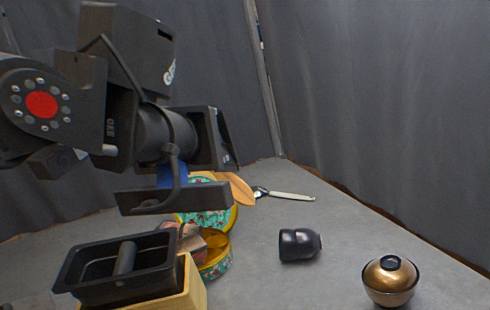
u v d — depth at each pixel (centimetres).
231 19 105.8
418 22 67.6
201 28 102.1
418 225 93.7
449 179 79.0
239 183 53.3
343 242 93.4
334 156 111.9
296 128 119.7
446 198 82.2
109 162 34.0
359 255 89.2
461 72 65.4
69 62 30.6
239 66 113.5
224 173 53.1
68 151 51.9
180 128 39.5
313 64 97.6
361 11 77.1
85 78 29.7
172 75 35.1
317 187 115.6
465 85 66.2
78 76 30.2
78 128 29.4
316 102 104.4
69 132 29.0
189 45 102.8
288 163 129.3
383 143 91.9
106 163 34.1
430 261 87.0
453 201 81.4
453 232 86.0
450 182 79.2
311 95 105.1
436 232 89.5
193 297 67.3
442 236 88.9
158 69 33.3
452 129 72.4
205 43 104.4
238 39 109.2
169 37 35.8
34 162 48.6
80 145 29.9
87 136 30.1
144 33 31.6
